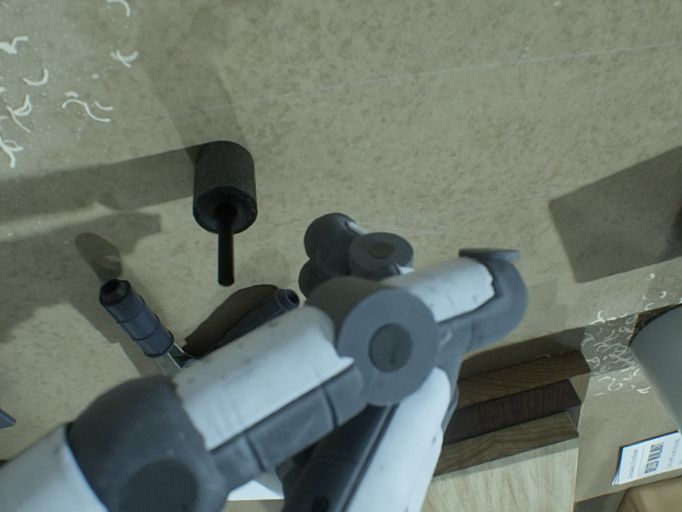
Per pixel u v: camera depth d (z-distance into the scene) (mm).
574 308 362
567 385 385
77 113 213
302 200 261
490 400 392
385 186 263
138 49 200
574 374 386
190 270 282
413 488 121
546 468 394
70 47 196
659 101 254
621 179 285
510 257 125
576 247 318
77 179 234
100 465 88
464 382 399
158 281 284
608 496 651
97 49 198
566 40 224
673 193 299
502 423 378
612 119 257
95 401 100
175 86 212
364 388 107
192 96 216
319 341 104
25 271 265
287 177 251
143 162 233
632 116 257
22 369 317
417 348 111
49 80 203
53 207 242
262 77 215
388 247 171
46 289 276
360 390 106
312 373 102
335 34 208
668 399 366
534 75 234
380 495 111
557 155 267
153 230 260
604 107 251
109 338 310
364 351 106
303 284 208
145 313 280
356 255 169
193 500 92
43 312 287
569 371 388
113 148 226
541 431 372
